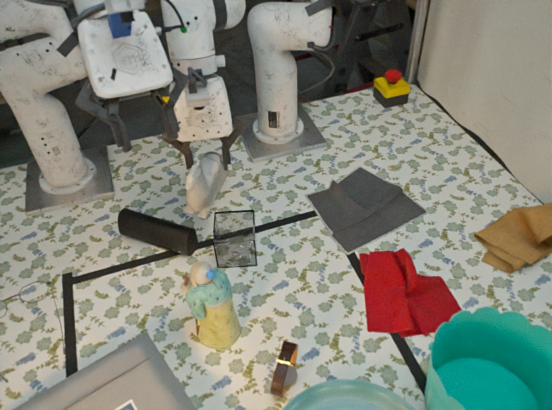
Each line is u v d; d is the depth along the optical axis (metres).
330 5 1.008
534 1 0.954
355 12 1.807
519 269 0.925
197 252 0.988
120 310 0.897
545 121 0.985
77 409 0.713
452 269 0.932
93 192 1.110
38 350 0.845
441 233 0.997
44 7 0.936
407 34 1.978
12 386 0.800
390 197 1.068
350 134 1.247
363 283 0.917
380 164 1.159
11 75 0.919
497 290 0.894
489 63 1.111
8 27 0.920
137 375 0.746
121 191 1.128
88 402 0.721
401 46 2.004
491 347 0.776
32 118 0.986
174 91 0.679
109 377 0.747
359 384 0.752
